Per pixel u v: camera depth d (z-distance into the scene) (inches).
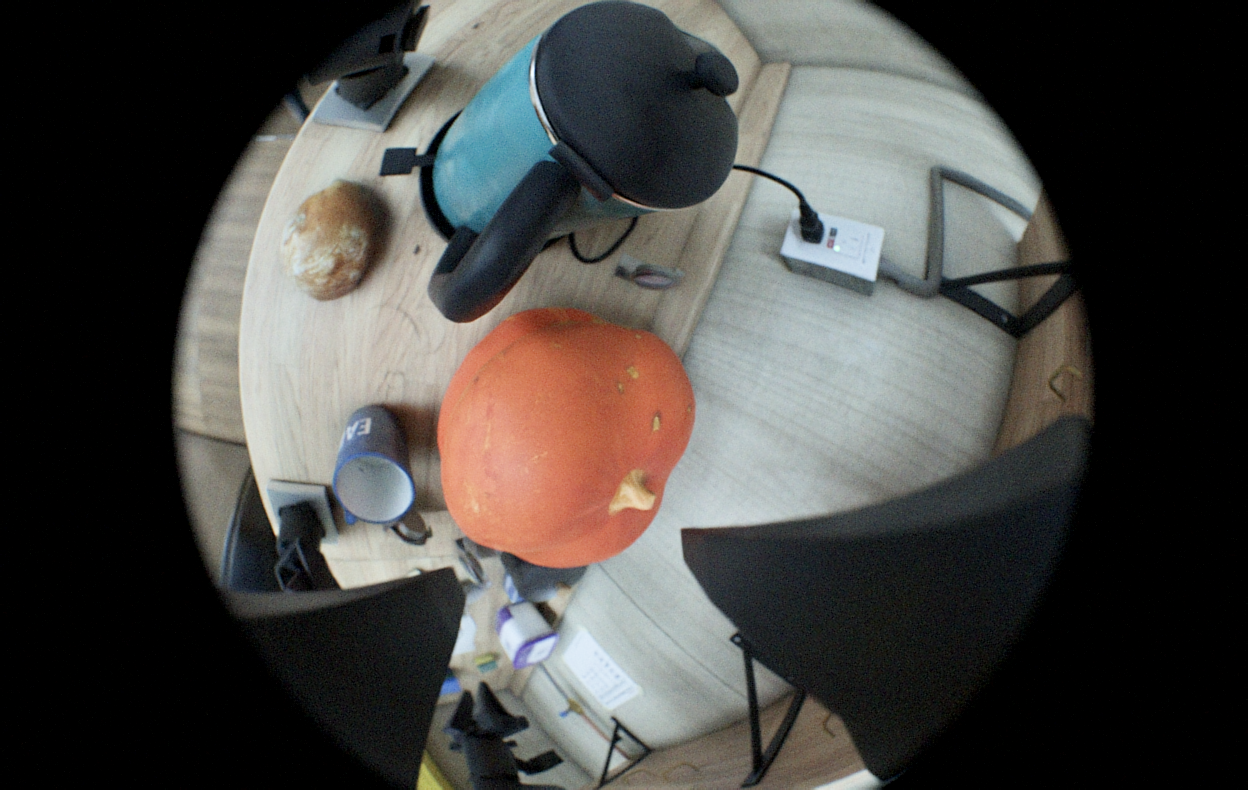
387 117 3.55
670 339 16.16
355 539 8.93
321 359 6.23
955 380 6.67
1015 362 4.01
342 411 7.48
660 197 3.91
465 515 6.04
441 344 9.82
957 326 6.52
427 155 5.09
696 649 12.90
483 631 19.05
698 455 15.05
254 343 3.49
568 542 8.07
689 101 2.96
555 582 12.01
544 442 5.93
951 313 6.71
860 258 8.38
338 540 8.12
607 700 16.60
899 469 8.26
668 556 15.39
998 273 3.26
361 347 7.41
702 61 2.09
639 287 15.44
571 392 6.41
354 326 6.92
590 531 8.23
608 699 16.54
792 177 11.98
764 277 13.34
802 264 10.78
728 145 4.05
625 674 15.89
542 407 5.99
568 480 6.31
